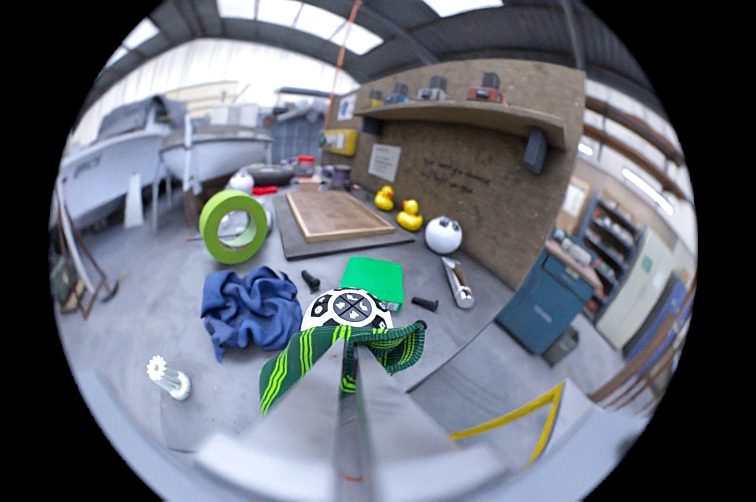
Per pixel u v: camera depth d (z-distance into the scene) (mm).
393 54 3833
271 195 651
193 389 99
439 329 263
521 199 347
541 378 896
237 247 293
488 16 1033
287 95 5083
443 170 533
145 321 612
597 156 1338
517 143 318
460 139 454
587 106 965
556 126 156
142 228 1410
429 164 575
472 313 304
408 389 177
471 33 1773
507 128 299
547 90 191
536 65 175
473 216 475
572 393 165
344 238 431
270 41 3124
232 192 253
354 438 609
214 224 227
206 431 69
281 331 192
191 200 1387
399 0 1389
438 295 335
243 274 276
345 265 363
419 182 629
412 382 184
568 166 224
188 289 206
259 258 323
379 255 419
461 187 492
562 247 1035
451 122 455
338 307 156
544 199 296
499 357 1128
